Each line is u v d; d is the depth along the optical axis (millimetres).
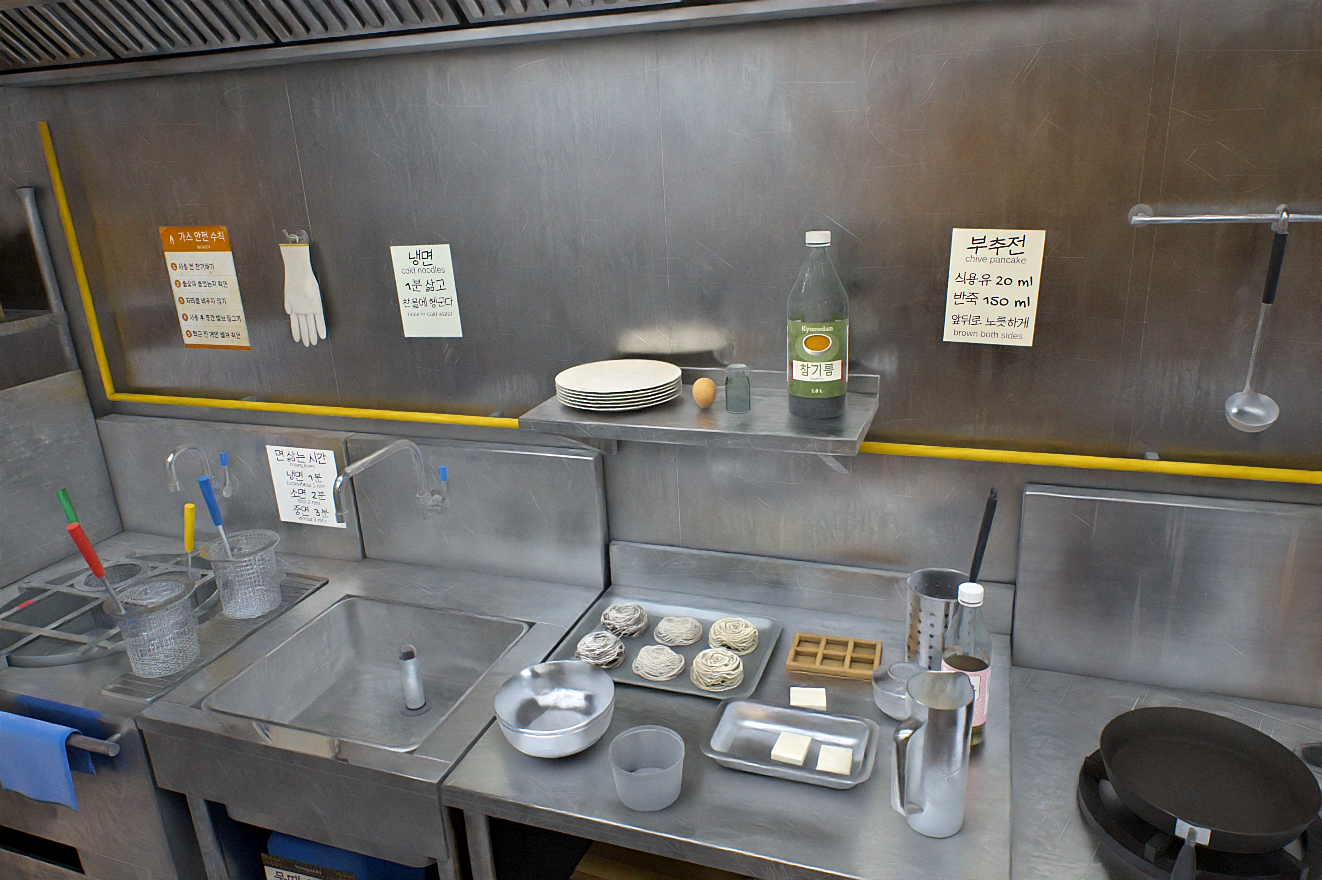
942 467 1714
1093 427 1600
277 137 1981
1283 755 1339
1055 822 1347
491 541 2072
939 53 1496
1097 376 1571
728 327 1770
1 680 1784
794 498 1838
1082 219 1502
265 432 2198
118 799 1744
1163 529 1567
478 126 1813
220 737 1570
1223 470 1510
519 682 1550
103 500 2412
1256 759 1374
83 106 2136
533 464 1966
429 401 2068
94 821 1798
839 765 1392
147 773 1677
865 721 1453
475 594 2011
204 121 2033
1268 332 1463
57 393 2274
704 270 1750
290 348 2156
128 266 2247
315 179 1983
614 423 1600
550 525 2002
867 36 1524
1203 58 1378
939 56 1497
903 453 1685
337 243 2016
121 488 2427
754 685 1593
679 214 1731
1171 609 1605
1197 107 1400
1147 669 1654
